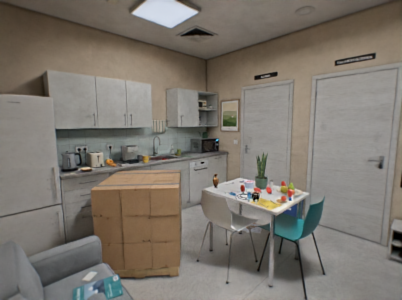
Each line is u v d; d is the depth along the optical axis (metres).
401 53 2.327
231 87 4.045
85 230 2.559
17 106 1.988
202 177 3.831
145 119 3.253
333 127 2.864
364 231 2.711
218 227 3.041
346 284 1.955
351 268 2.170
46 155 2.171
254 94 3.699
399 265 2.212
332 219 2.969
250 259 2.322
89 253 1.588
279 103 3.384
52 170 2.217
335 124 2.844
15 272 0.966
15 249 1.172
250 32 3.139
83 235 2.609
